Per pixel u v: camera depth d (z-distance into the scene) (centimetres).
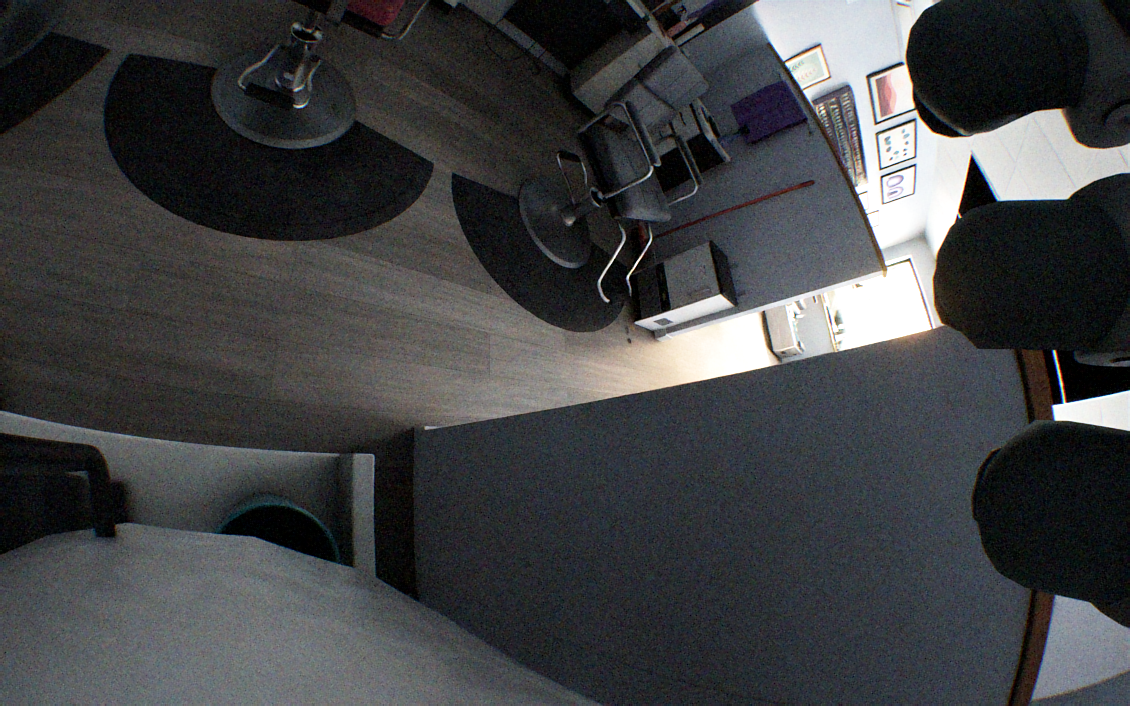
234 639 5.2
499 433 80.7
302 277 98.6
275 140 93.9
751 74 214.3
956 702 16.4
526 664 63.2
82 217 48.6
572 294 191.7
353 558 25.2
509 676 9.5
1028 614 14.4
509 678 9.1
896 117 238.8
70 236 46.0
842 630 29.4
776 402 40.9
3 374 28.8
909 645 23.4
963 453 24.7
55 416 40.9
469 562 82.4
